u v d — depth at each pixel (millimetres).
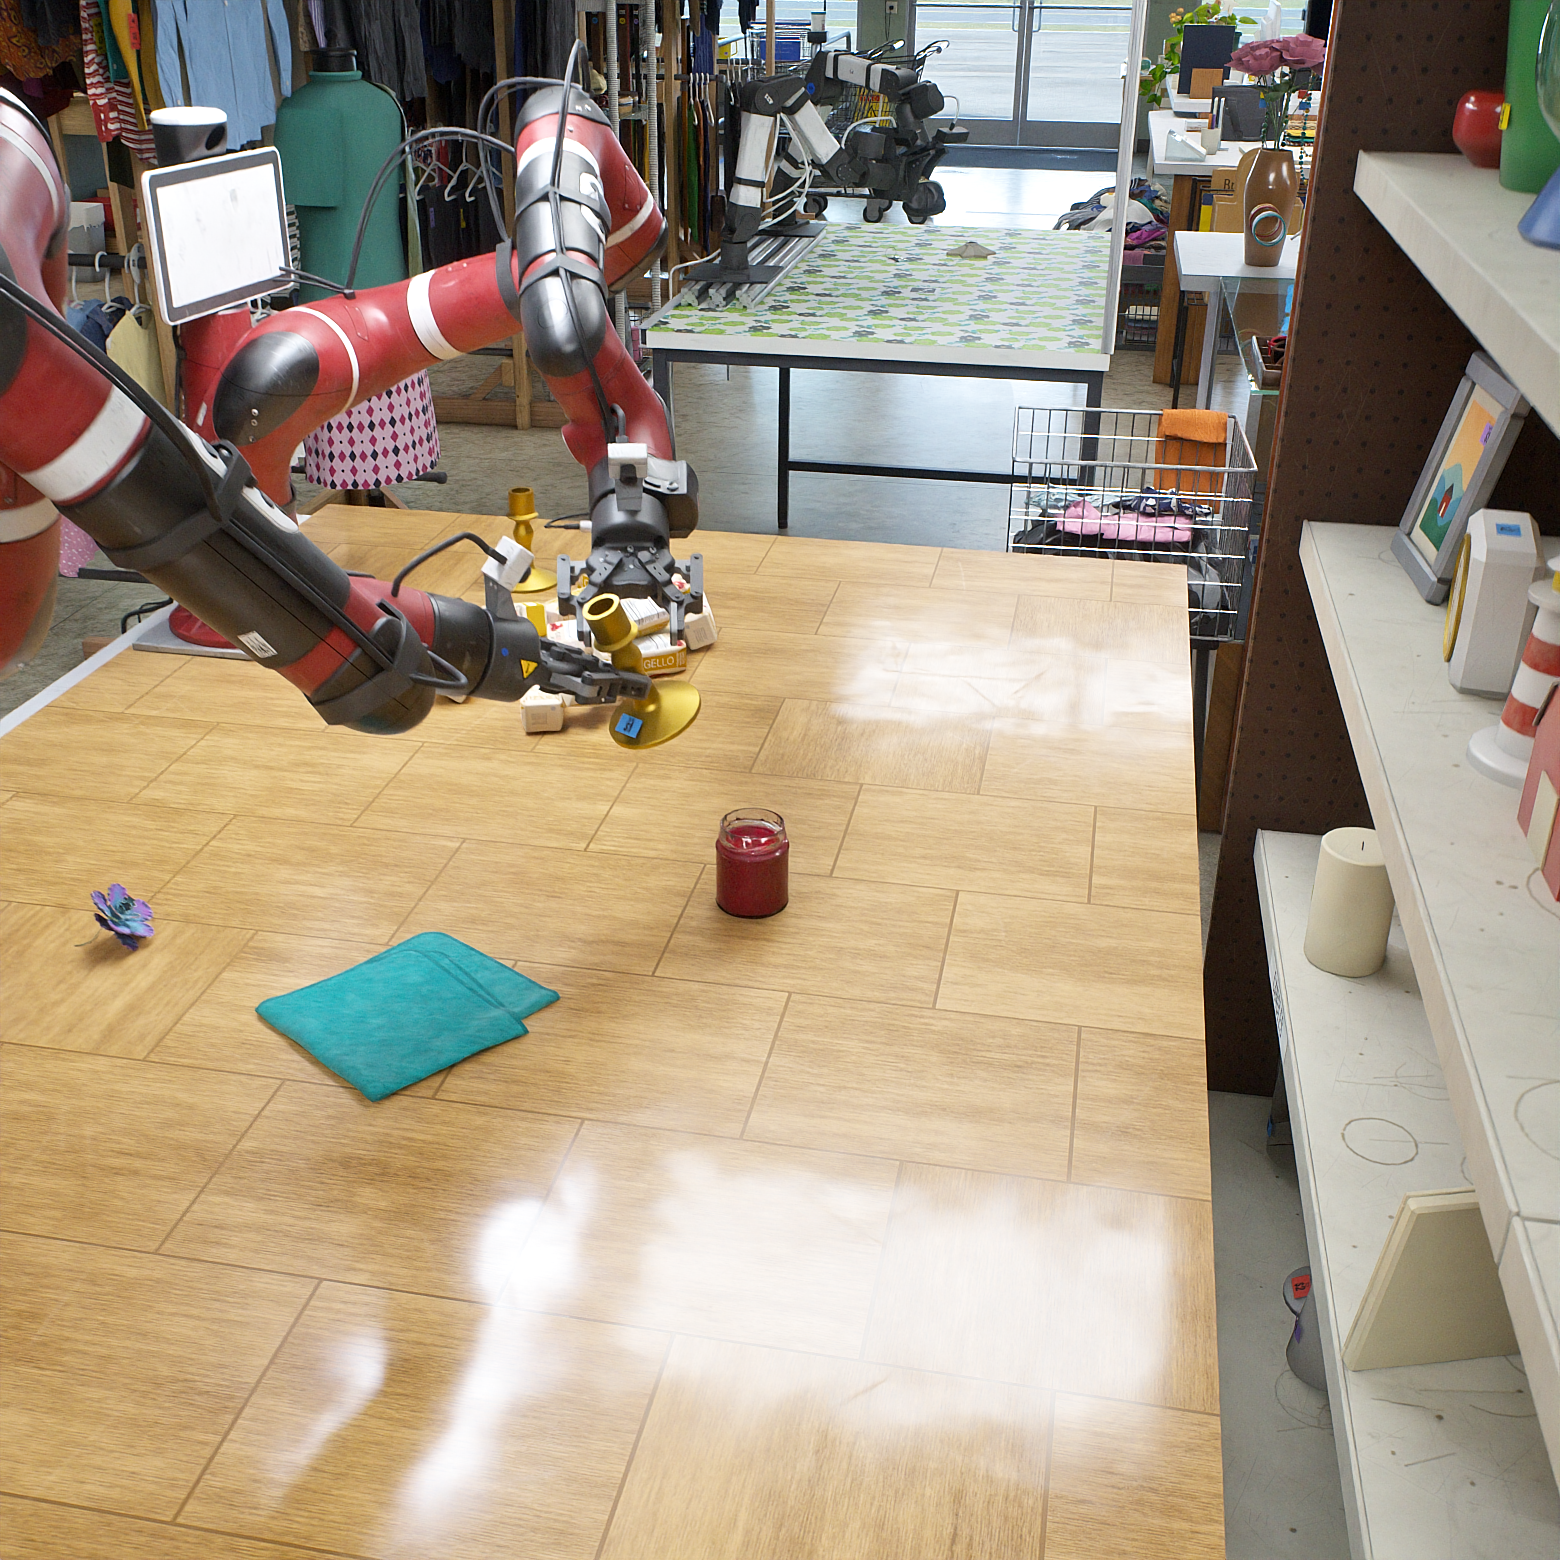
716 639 2175
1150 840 1745
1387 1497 1072
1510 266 1047
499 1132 1321
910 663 2149
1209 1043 1984
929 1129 1329
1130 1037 1439
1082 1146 1312
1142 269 7448
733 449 6167
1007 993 1496
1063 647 2200
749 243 4413
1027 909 1622
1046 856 1714
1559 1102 870
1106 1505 1017
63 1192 1256
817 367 3655
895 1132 1325
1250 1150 1909
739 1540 993
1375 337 1617
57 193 1107
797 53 12583
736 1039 1432
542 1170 1282
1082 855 1716
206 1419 1069
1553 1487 1080
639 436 1715
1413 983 1588
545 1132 1322
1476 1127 868
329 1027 1425
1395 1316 1127
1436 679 1350
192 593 1142
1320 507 1695
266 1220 1231
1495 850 1104
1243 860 1875
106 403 1060
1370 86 1526
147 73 3437
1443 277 1130
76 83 4475
